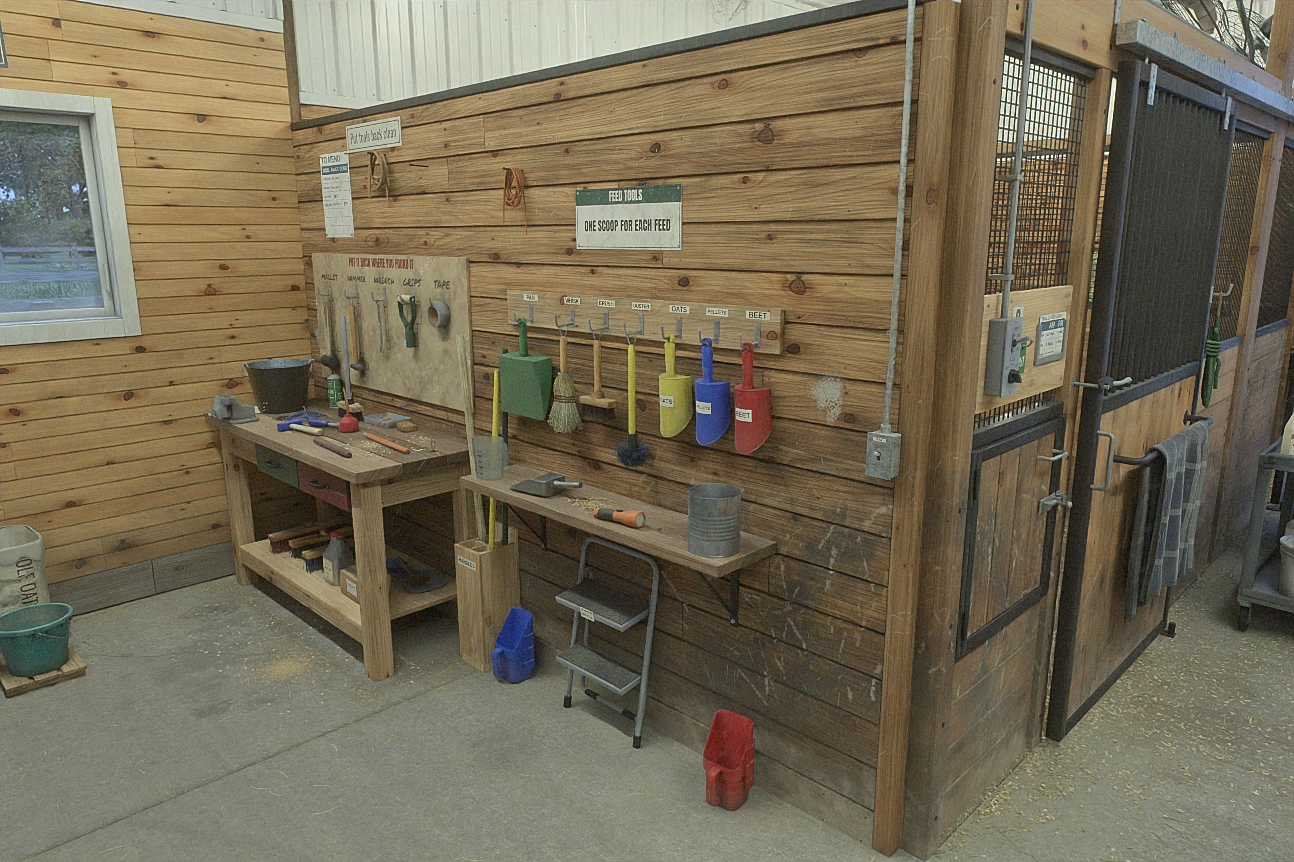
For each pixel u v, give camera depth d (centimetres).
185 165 415.5
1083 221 262.9
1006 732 287.2
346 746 306.3
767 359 253.1
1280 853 251.5
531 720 322.2
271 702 335.4
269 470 391.5
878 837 252.0
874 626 241.3
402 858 251.2
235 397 409.5
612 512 277.8
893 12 209.6
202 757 300.3
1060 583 445.3
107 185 392.6
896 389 225.0
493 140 329.0
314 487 349.2
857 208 224.8
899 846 253.8
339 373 448.9
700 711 297.3
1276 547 435.6
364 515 334.9
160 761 298.1
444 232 362.5
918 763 245.2
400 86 486.0
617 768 293.0
